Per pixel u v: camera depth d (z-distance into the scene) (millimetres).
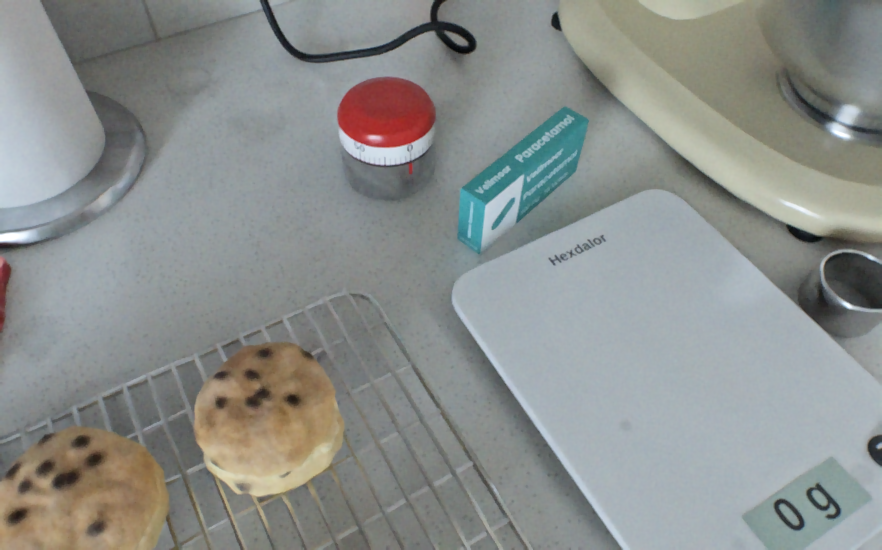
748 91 469
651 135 493
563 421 341
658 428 339
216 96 513
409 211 447
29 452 287
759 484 323
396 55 546
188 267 418
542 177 428
